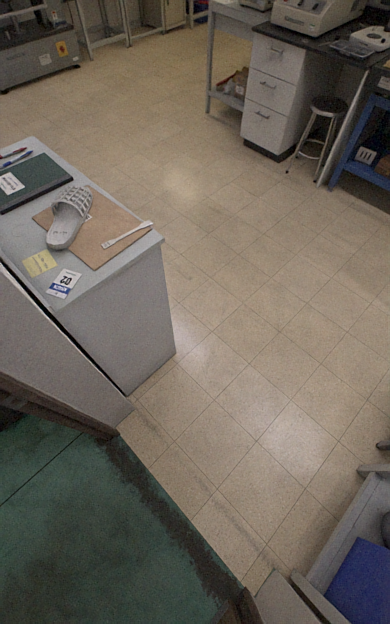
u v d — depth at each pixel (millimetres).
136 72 3322
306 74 1927
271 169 2434
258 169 2432
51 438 1379
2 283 453
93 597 1101
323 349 1618
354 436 1393
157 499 1260
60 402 783
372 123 2266
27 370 637
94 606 1089
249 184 2333
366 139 2422
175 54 3576
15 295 486
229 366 1565
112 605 1091
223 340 1642
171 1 3670
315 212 2174
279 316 1723
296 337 1654
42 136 2657
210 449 1360
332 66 2092
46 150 1003
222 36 3874
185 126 2758
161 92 3089
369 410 1454
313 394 1492
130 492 1272
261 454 1351
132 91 3096
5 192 872
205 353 1602
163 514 1233
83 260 754
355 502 1131
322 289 1823
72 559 1157
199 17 3965
